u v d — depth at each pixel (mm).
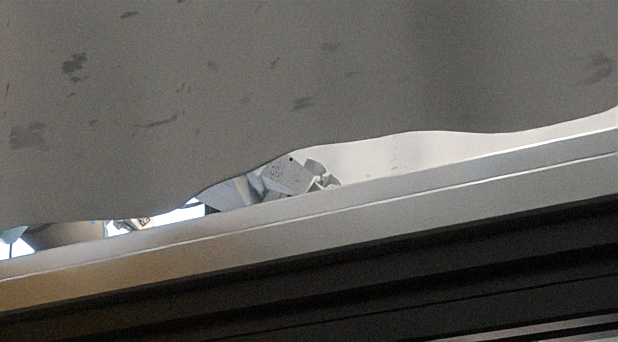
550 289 313
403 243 337
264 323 361
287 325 357
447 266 331
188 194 364
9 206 386
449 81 328
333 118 327
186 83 389
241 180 652
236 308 360
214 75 371
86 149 391
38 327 396
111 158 389
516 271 329
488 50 336
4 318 399
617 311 302
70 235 764
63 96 404
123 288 373
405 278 336
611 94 310
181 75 395
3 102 425
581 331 326
